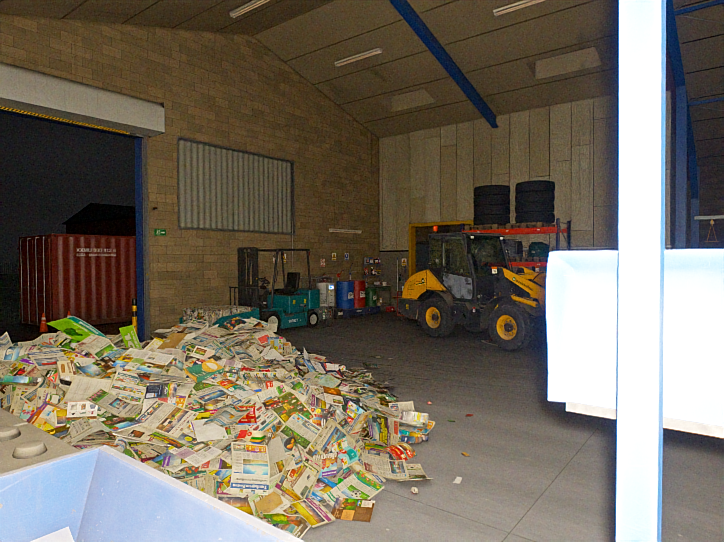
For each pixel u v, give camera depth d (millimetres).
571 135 13984
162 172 11354
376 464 4207
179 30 11655
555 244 14322
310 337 11712
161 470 3475
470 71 13373
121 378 4172
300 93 14871
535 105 14435
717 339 564
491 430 5294
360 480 3892
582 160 13818
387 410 5344
